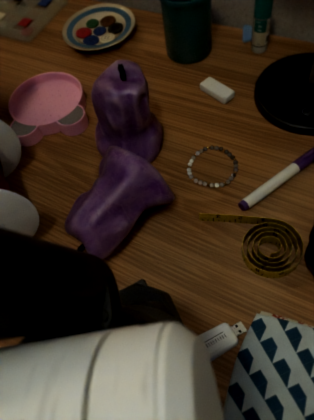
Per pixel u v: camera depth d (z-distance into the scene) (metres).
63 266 0.135
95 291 0.159
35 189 0.541
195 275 0.449
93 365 0.098
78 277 0.144
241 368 0.393
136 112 0.469
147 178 0.429
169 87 0.603
